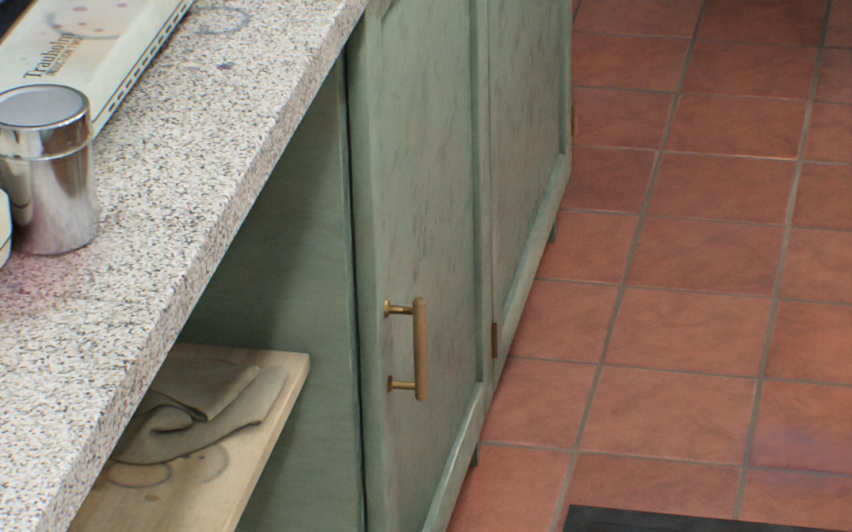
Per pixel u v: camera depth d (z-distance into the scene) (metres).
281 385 2.295
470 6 2.727
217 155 1.820
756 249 3.546
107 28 1.878
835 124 3.884
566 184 3.490
